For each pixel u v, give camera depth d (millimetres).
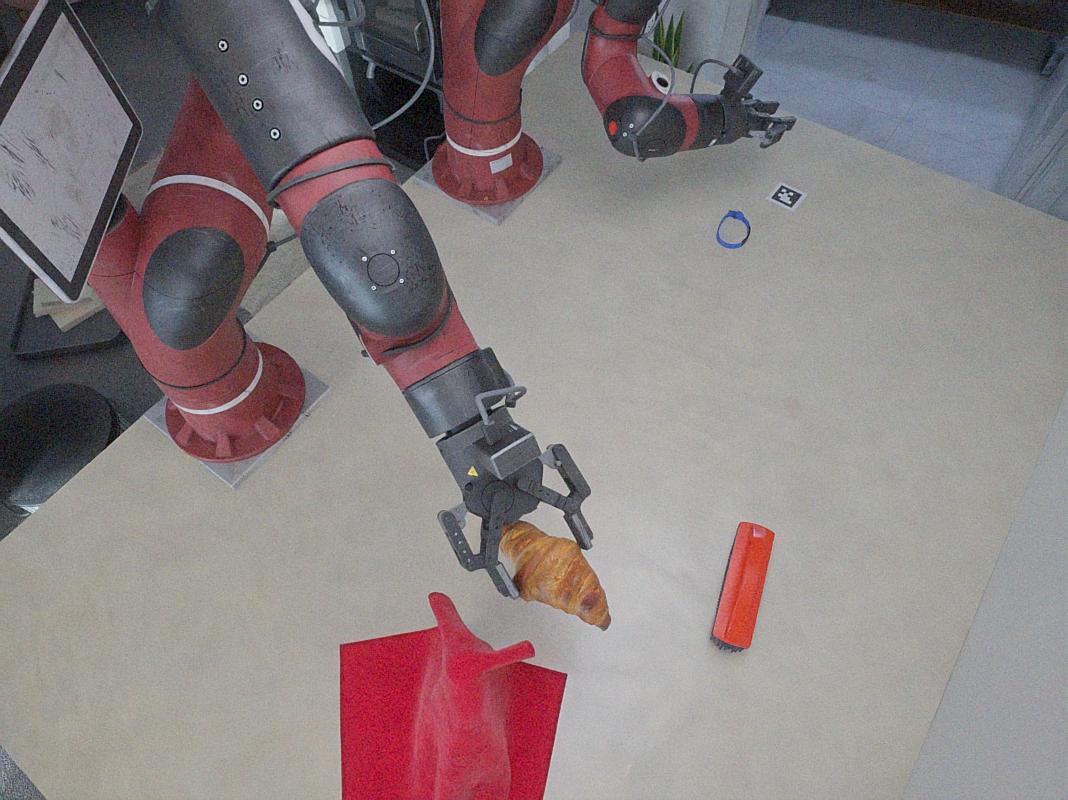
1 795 1561
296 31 461
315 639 893
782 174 1293
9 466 1793
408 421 1051
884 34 2874
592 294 1164
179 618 912
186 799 806
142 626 908
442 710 733
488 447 569
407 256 484
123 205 726
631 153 1020
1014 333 1097
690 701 842
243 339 929
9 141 578
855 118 2617
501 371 678
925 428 1018
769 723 827
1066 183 1891
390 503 985
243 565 946
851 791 789
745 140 1344
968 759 697
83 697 866
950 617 882
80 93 672
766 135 1082
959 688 805
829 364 1079
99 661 887
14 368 2157
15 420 1863
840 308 1133
